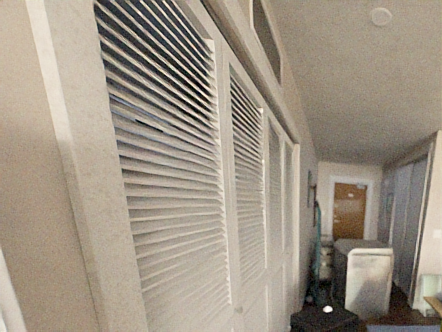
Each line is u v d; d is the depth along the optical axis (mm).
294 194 2472
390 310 3327
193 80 2099
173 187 614
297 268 2681
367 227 6339
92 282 354
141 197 508
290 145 2121
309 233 4159
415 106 2278
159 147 536
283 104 1535
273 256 1682
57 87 292
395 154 4381
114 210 373
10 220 265
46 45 280
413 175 3864
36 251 290
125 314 402
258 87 1167
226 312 917
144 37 1548
